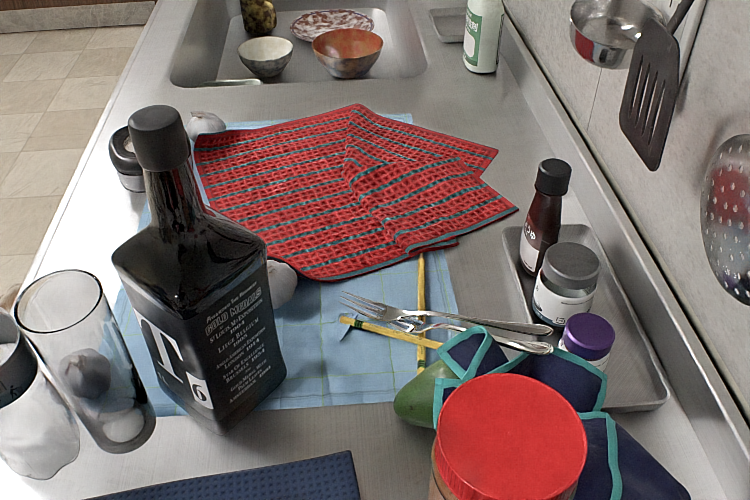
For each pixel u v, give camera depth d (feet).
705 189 1.351
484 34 3.144
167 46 3.597
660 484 1.516
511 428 1.182
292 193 2.519
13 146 8.005
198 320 1.427
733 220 1.227
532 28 3.135
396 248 2.272
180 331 1.443
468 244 2.302
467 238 2.326
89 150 2.791
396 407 1.697
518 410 1.210
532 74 2.958
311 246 2.286
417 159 2.689
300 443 1.709
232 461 1.670
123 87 3.236
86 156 2.756
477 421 1.194
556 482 1.098
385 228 2.327
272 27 5.120
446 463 1.134
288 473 1.621
